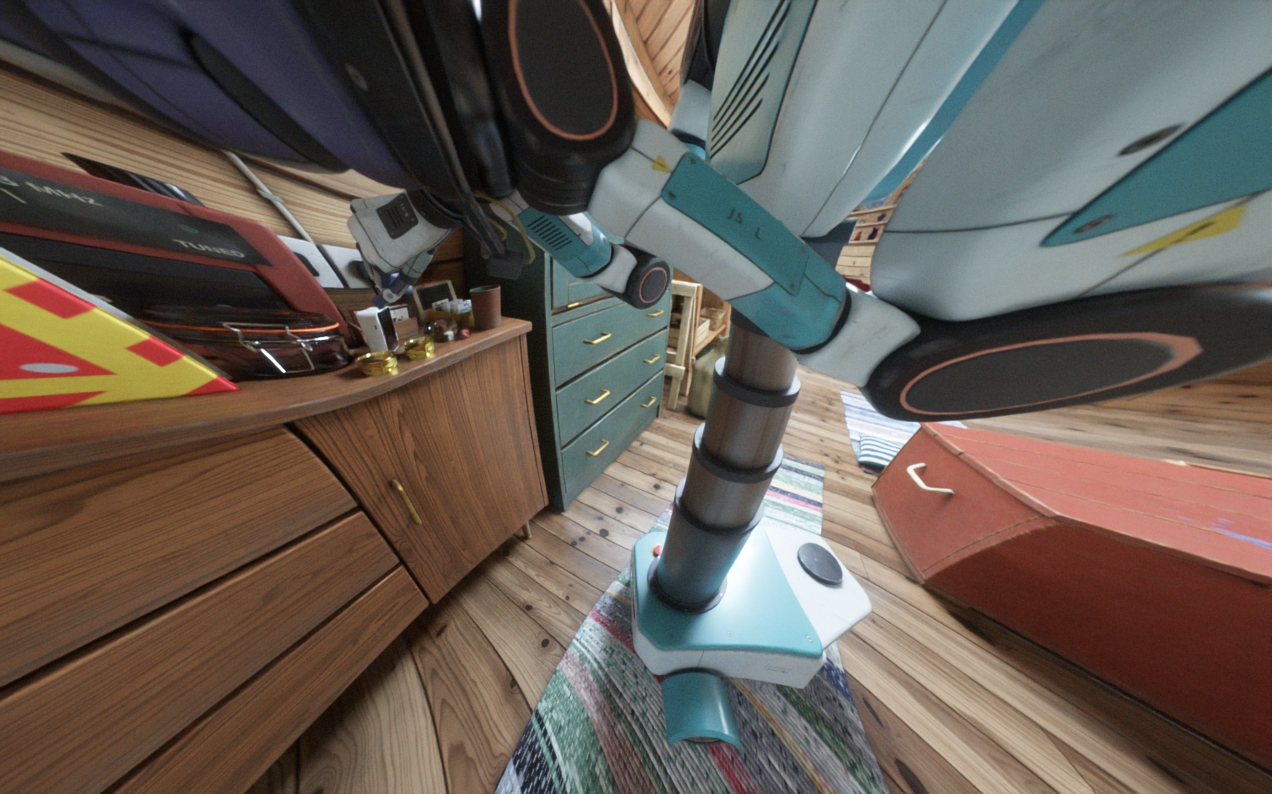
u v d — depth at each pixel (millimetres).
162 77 136
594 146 124
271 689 436
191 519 324
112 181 403
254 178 535
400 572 501
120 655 344
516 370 669
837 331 180
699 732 485
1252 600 631
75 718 349
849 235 238
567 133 120
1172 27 127
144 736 382
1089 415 1855
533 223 304
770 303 177
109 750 373
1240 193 139
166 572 332
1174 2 129
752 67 217
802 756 571
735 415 360
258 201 543
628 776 532
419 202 247
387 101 113
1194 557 622
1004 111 149
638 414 1423
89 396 321
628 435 1422
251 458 327
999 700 703
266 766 478
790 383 343
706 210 147
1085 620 719
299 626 422
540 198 163
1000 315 164
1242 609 639
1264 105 127
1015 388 180
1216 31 124
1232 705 704
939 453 859
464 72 113
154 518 314
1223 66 124
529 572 831
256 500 341
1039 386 179
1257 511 731
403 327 563
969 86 192
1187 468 828
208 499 324
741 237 154
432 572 561
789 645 510
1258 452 1635
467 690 602
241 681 410
